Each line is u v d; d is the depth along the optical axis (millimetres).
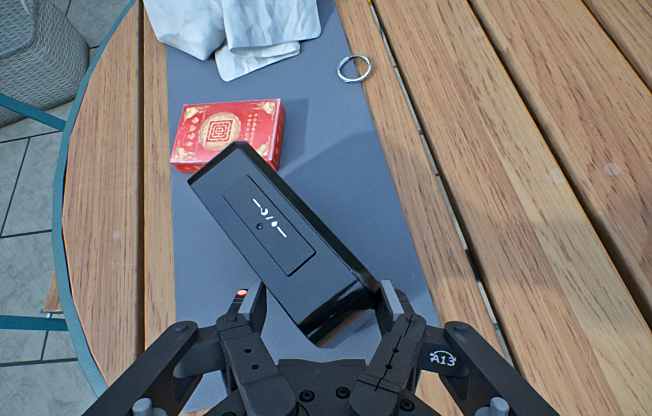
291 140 289
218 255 263
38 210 1283
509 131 258
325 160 276
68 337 1076
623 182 230
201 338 137
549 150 248
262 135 273
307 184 271
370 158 269
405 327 137
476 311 219
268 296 245
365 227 250
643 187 227
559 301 212
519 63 277
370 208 254
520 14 294
